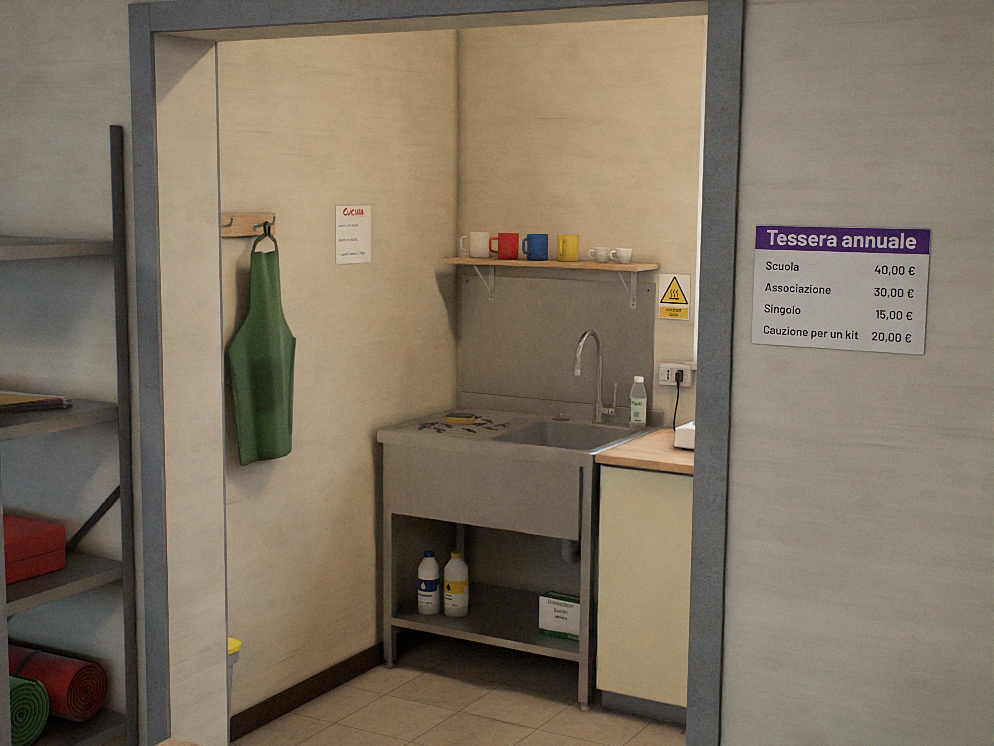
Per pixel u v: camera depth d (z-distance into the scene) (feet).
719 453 8.203
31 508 11.257
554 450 15.141
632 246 16.544
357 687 16.089
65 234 10.709
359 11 9.093
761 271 7.975
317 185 15.089
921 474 7.669
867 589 7.896
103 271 10.557
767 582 8.190
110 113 10.333
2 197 11.003
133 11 10.053
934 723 7.797
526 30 16.907
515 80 17.061
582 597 15.263
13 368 11.170
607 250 16.347
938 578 7.690
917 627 7.780
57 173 10.675
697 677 8.444
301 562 15.363
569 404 17.150
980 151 7.321
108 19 10.233
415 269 16.938
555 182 16.952
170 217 10.319
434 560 16.697
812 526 8.013
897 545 7.782
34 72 10.669
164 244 10.286
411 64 16.516
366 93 15.758
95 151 10.452
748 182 7.963
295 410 15.054
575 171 16.801
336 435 15.757
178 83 10.287
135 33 10.069
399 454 16.194
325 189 15.220
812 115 7.737
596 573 17.302
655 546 14.747
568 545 16.263
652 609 14.852
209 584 11.028
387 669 16.692
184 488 10.683
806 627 8.103
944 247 7.468
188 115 10.405
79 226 10.626
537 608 16.992
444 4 8.772
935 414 7.594
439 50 17.033
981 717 7.664
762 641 8.249
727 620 8.345
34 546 10.268
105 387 10.689
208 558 10.993
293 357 14.714
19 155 10.854
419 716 15.232
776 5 7.766
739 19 7.839
